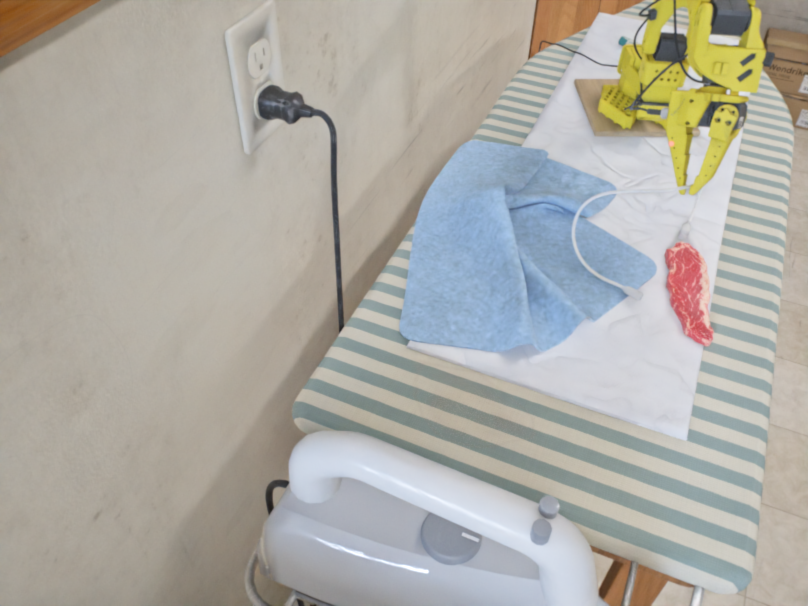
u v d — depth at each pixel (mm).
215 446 747
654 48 834
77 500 555
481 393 640
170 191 548
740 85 651
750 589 1403
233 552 877
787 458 1616
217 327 677
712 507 563
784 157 909
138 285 546
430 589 470
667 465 590
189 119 543
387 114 914
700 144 921
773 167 893
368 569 477
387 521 488
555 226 796
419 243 779
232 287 681
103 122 461
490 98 1384
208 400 704
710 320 706
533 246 772
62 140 434
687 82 1035
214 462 756
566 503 565
